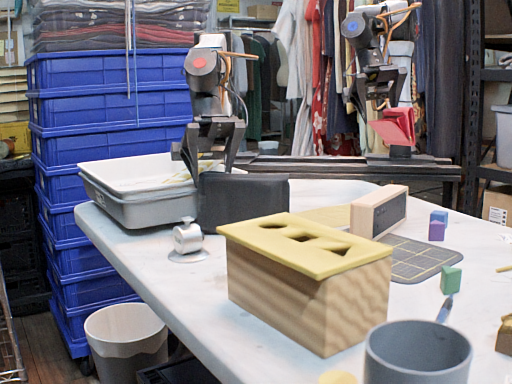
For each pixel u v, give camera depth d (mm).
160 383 955
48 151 1418
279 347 524
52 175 1425
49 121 1396
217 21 7413
